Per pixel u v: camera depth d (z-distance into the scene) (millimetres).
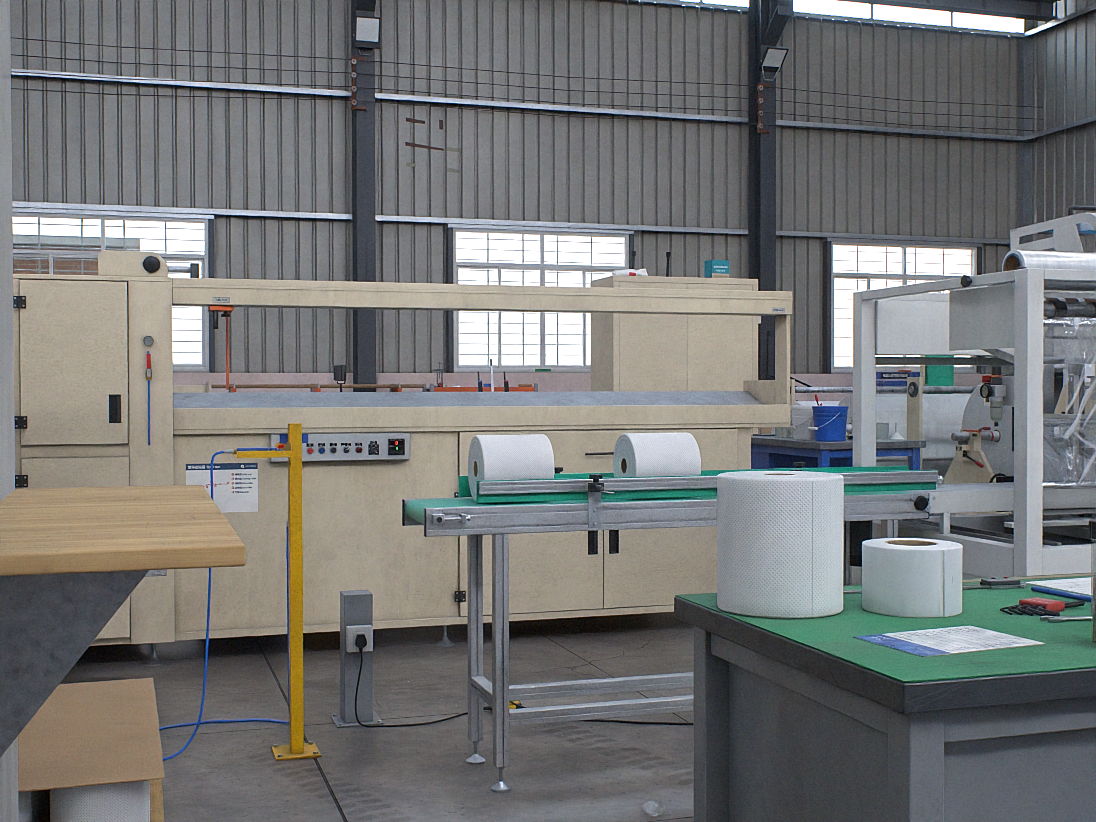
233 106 17500
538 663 5475
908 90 20621
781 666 1927
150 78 17012
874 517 4080
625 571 6056
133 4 17094
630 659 5552
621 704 3835
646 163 19304
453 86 18405
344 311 17995
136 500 1865
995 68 21100
